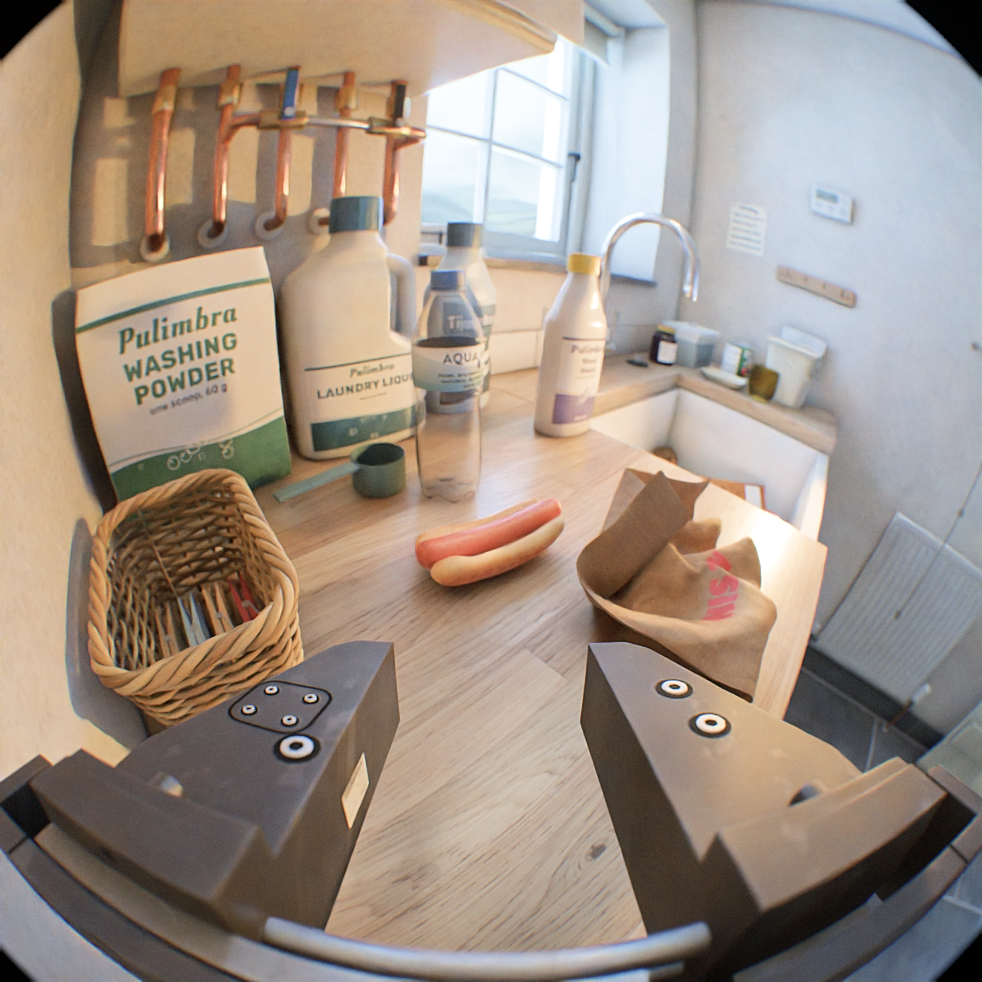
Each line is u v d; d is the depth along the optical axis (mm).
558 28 184
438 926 113
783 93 538
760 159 744
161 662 123
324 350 377
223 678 149
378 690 86
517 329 752
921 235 471
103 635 127
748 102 644
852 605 972
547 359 483
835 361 871
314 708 68
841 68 319
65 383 211
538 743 202
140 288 218
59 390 193
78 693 106
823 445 738
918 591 762
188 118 219
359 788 64
